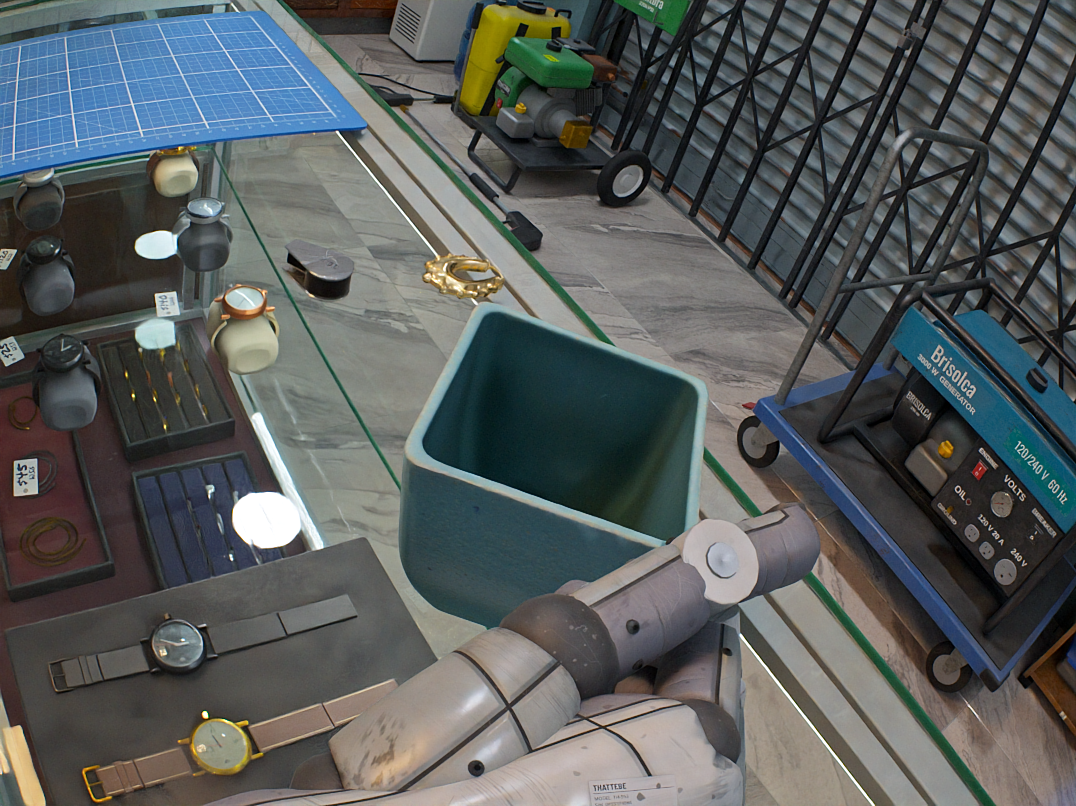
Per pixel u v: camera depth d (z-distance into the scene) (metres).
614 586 0.142
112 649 0.460
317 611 0.532
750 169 2.585
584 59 2.537
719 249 2.754
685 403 0.300
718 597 0.146
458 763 0.110
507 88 2.571
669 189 2.932
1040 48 1.729
